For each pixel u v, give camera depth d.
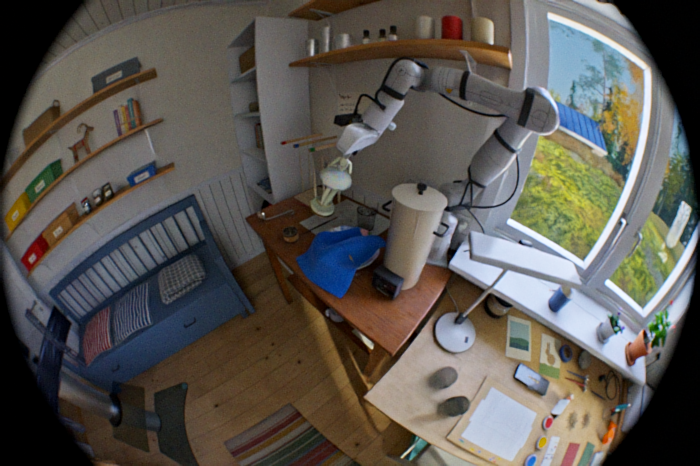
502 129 0.355
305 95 1.017
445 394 0.447
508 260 0.300
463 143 0.620
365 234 0.843
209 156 1.245
